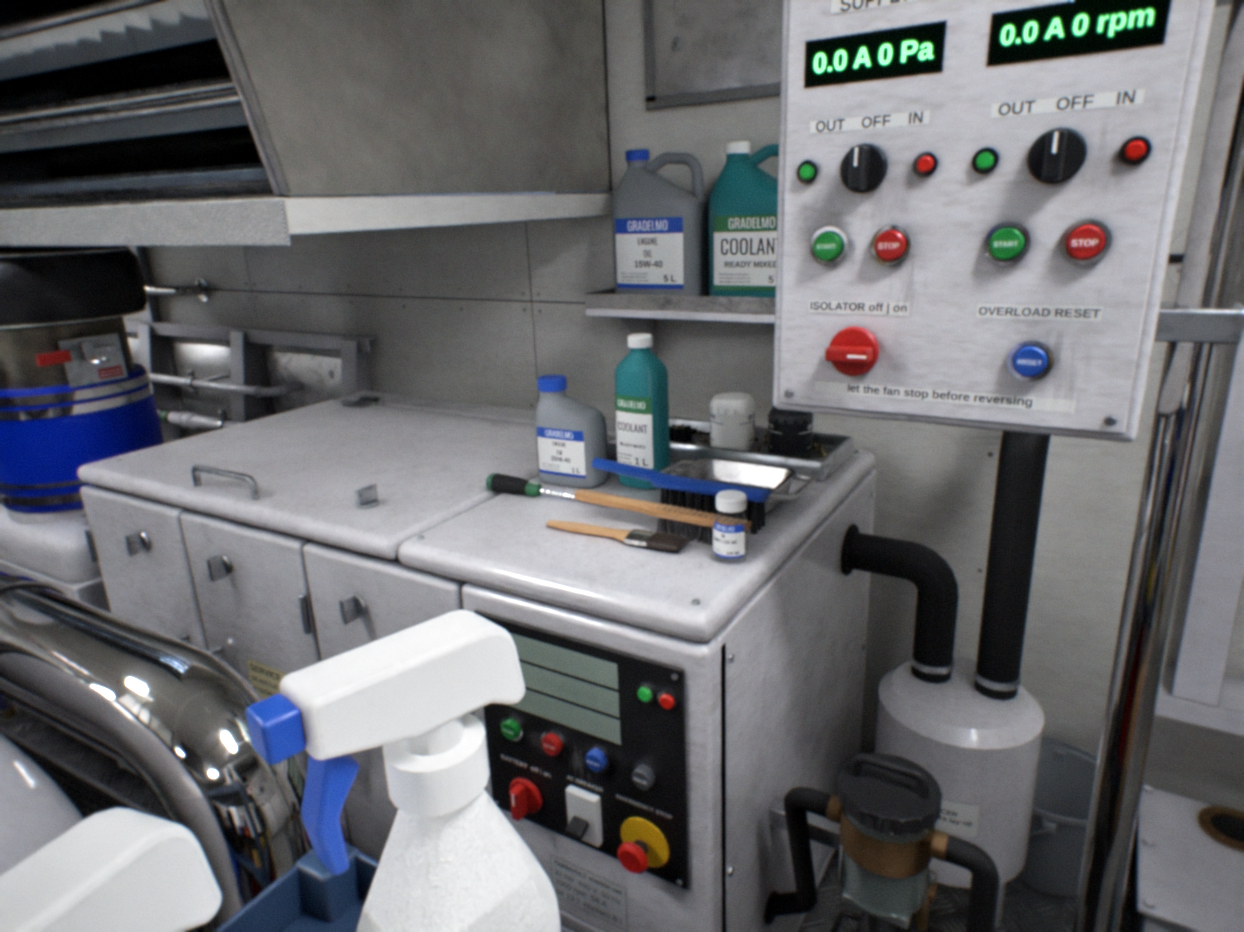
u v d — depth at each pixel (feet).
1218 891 4.454
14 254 5.590
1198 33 2.130
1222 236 2.426
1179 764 5.238
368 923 1.007
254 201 3.870
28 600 3.004
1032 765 4.300
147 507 5.035
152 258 9.440
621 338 6.477
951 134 2.461
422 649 0.925
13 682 2.794
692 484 3.967
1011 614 4.268
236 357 8.747
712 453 4.815
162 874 0.681
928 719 4.298
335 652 4.429
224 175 5.280
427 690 0.921
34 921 0.594
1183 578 4.925
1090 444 4.972
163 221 4.277
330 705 0.838
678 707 3.251
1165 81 2.177
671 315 5.349
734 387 6.086
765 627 3.659
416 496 4.542
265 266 8.461
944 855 3.285
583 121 5.724
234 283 8.805
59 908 0.606
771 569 3.628
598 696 3.462
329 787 0.876
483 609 3.716
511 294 6.919
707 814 3.374
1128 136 2.247
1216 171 2.399
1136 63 2.197
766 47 5.196
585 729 3.560
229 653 5.021
